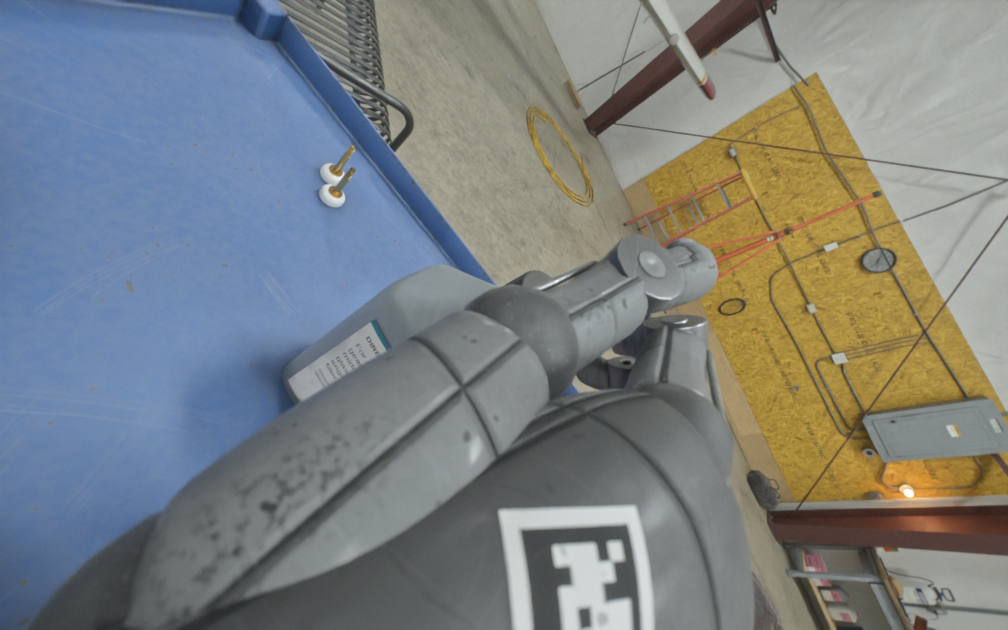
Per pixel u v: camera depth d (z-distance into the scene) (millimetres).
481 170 2330
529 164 2983
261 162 318
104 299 212
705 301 4827
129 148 249
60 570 167
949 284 3575
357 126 404
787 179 4163
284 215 316
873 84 3708
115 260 222
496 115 2850
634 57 4783
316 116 385
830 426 4222
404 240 414
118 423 198
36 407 179
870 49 3692
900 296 3748
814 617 4403
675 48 3023
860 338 3971
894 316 3793
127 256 227
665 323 108
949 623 3869
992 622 3684
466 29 3058
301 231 322
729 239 4575
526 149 3059
